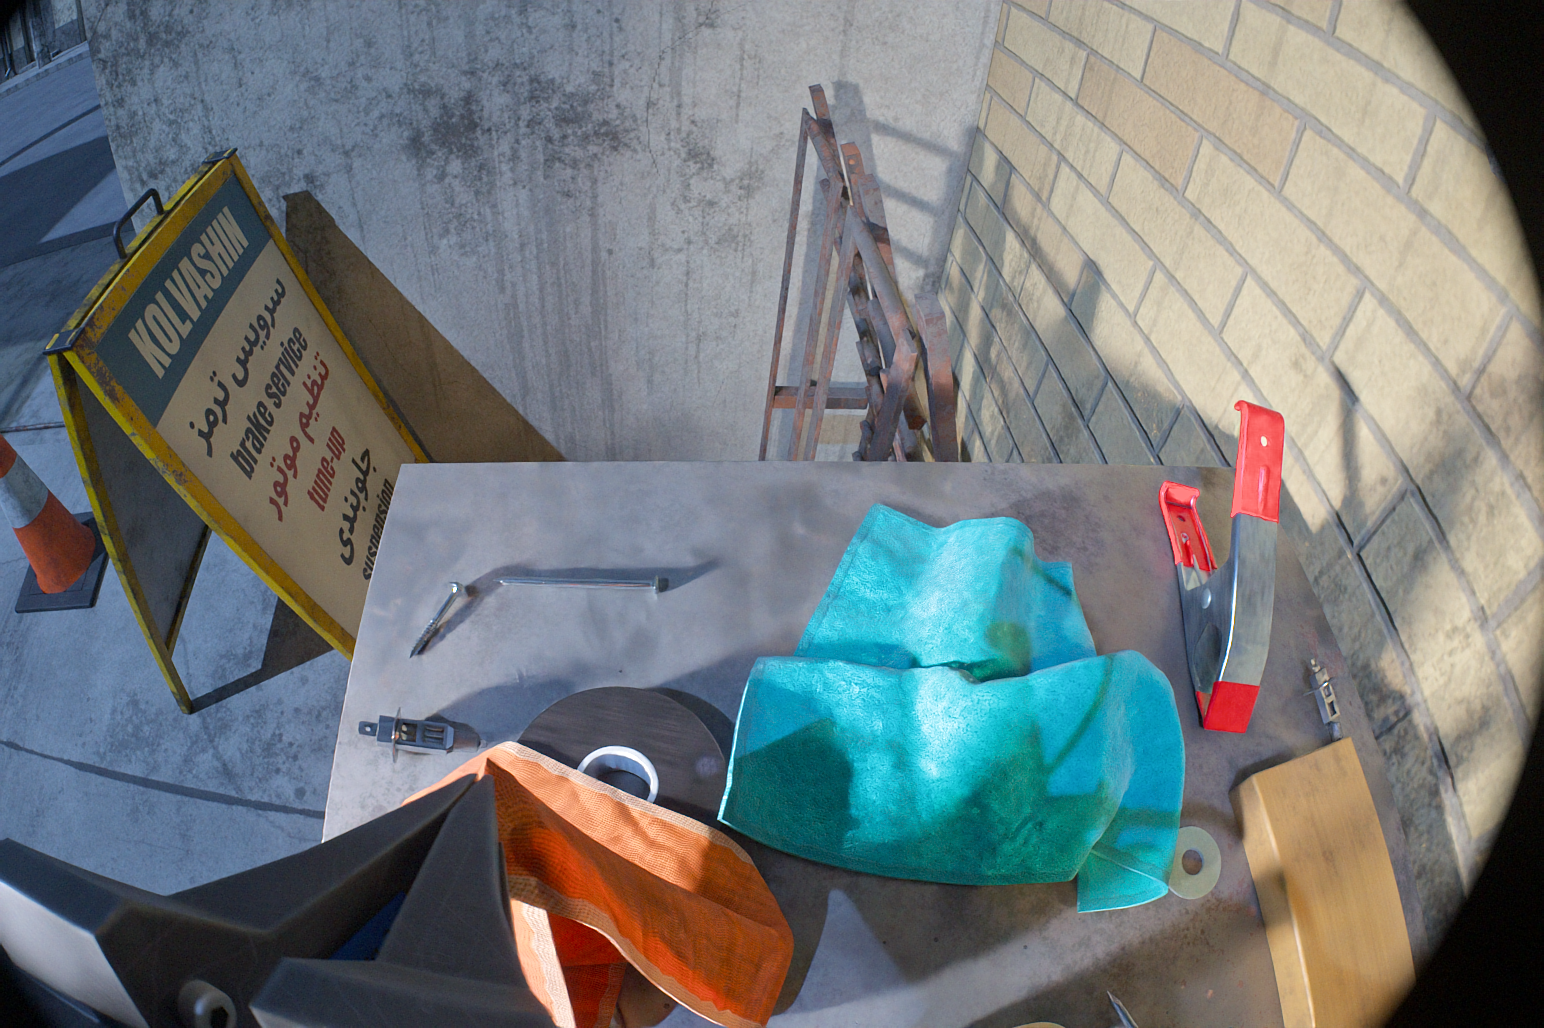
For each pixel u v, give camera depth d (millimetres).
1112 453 679
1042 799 265
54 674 1051
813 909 252
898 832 271
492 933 69
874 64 866
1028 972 232
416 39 792
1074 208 713
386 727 274
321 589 896
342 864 79
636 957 133
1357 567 356
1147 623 343
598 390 1263
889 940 244
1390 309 313
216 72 759
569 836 133
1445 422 275
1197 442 542
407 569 344
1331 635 338
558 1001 154
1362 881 217
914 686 303
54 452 1442
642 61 854
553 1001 155
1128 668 275
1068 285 746
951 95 897
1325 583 387
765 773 278
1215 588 313
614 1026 211
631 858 242
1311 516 404
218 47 732
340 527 973
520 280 1092
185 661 1126
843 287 713
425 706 298
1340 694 311
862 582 349
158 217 684
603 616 334
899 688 304
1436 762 261
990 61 855
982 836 265
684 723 282
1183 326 550
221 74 764
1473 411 251
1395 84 257
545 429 1320
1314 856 231
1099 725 269
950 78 878
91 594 1172
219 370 760
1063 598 339
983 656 300
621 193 999
